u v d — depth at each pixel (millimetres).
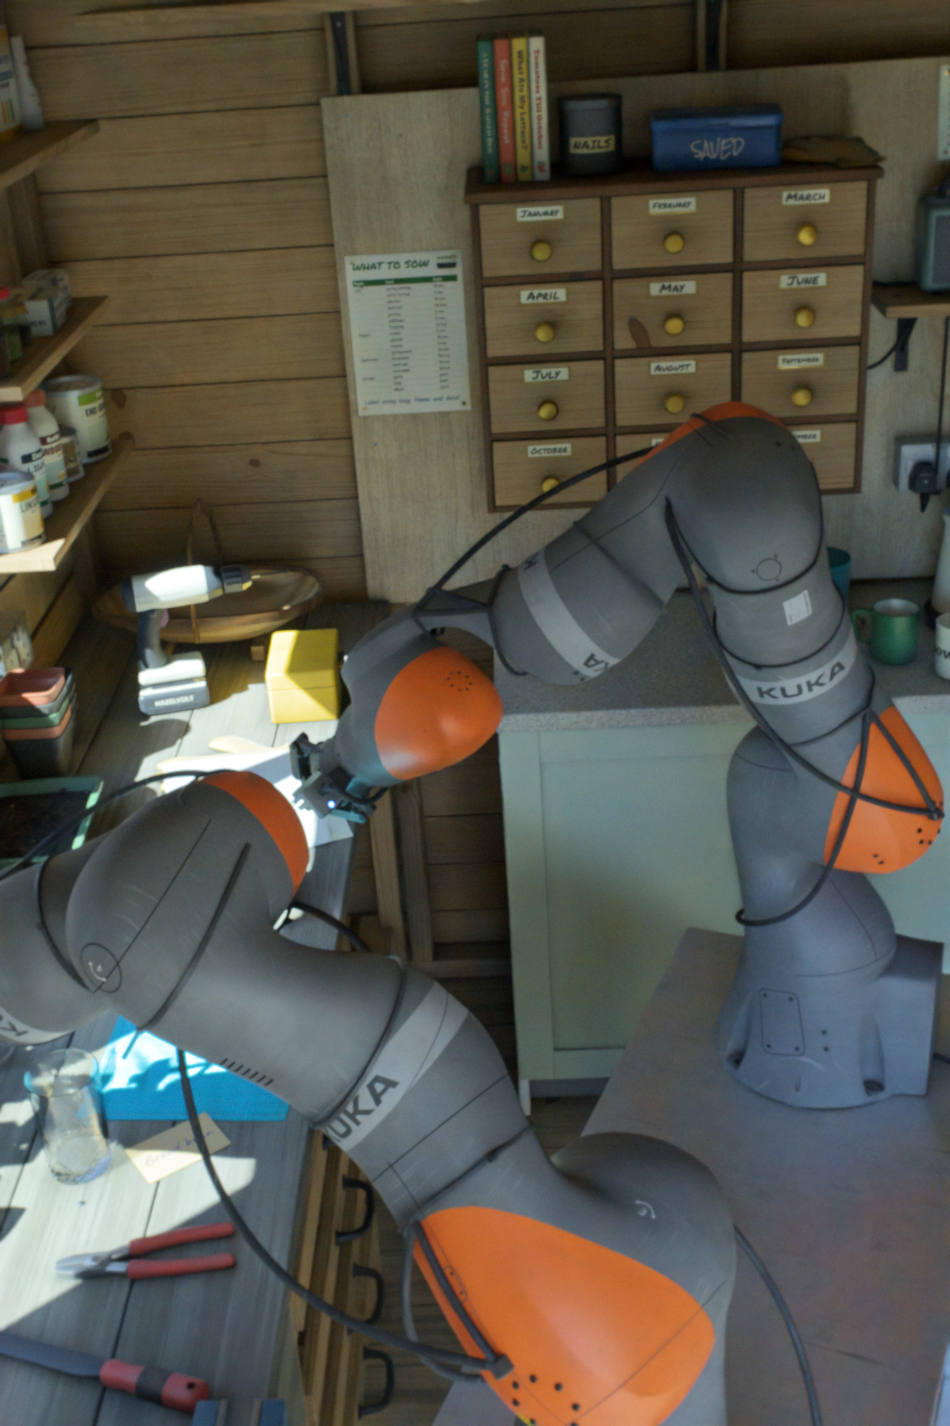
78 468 2715
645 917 2828
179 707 2658
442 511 2967
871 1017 1830
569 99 2521
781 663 1568
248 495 3050
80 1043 1893
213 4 2447
